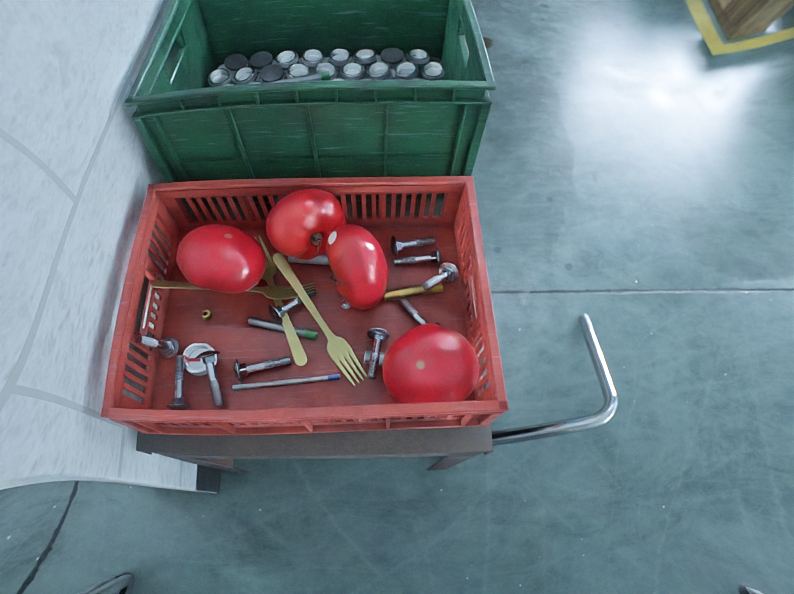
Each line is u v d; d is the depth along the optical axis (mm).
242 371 527
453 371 473
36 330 367
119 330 462
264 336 567
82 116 427
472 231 533
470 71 560
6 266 339
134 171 556
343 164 603
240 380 523
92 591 690
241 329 570
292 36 719
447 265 597
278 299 570
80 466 420
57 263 398
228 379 541
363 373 544
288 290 584
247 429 514
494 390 452
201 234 529
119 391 448
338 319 580
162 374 540
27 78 370
